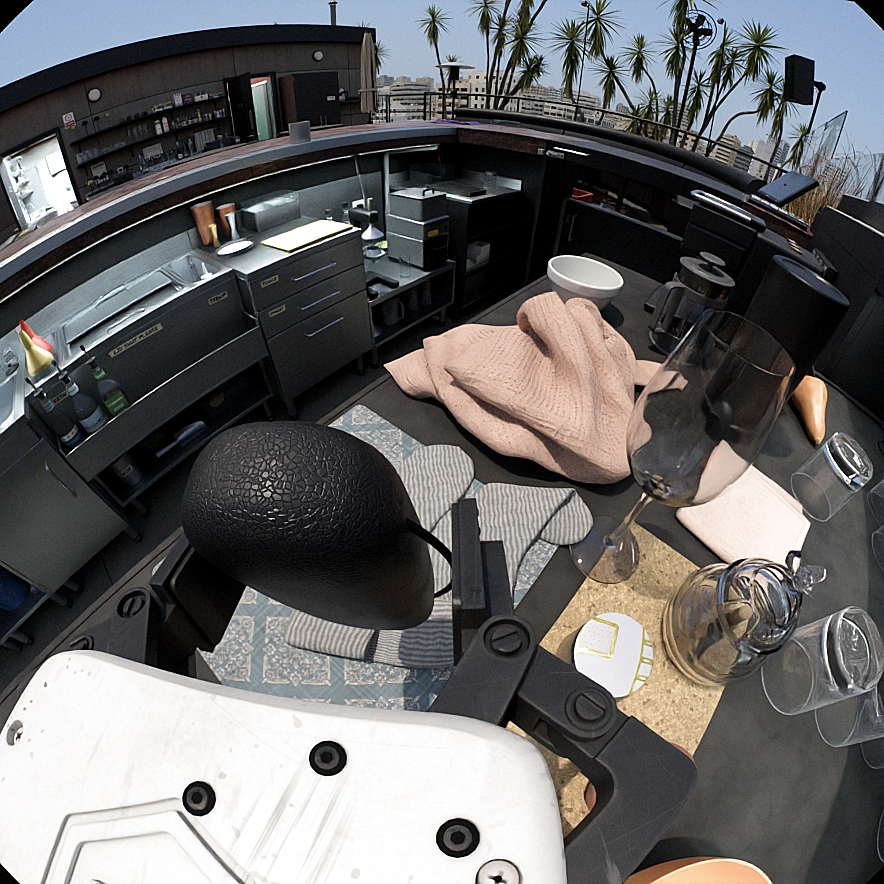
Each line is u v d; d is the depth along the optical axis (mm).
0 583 712
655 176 1176
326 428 80
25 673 191
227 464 70
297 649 258
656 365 479
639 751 51
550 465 357
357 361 1806
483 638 71
